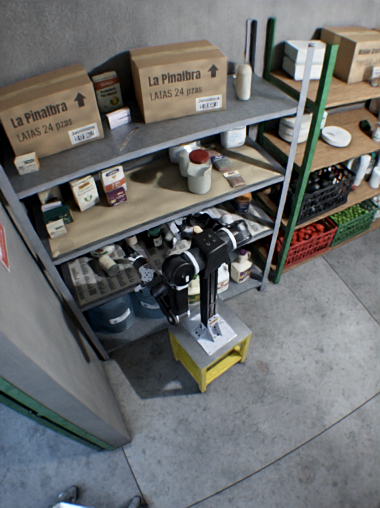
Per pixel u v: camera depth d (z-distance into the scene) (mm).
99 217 1596
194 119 1364
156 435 2014
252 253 2860
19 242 1236
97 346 2135
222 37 1476
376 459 1835
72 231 1548
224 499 1767
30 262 1310
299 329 2426
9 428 2018
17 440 1972
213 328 1895
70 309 1915
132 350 2371
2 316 749
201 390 2132
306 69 1279
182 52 1259
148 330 2332
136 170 1801
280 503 1733
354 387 2138
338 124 2103
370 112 2223
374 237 2933
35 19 1073
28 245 1394
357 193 2386
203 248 1311
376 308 2496
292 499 1741
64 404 1139
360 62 1563
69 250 1479
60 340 1299
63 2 1073
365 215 2603
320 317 2477
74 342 1597
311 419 2032
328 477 1802
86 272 1924
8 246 1048
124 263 1955
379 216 2865
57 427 1353
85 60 1292
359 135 2026
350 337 2364
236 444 1966
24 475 1835
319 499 1726
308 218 2203
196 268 1315
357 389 2128
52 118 1146
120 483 1832
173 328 1949
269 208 2310
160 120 1361
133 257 1510
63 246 1495
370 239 2920
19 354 801
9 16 1017
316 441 1944
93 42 1249
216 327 1895
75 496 1733
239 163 1811
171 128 1325
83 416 1306
